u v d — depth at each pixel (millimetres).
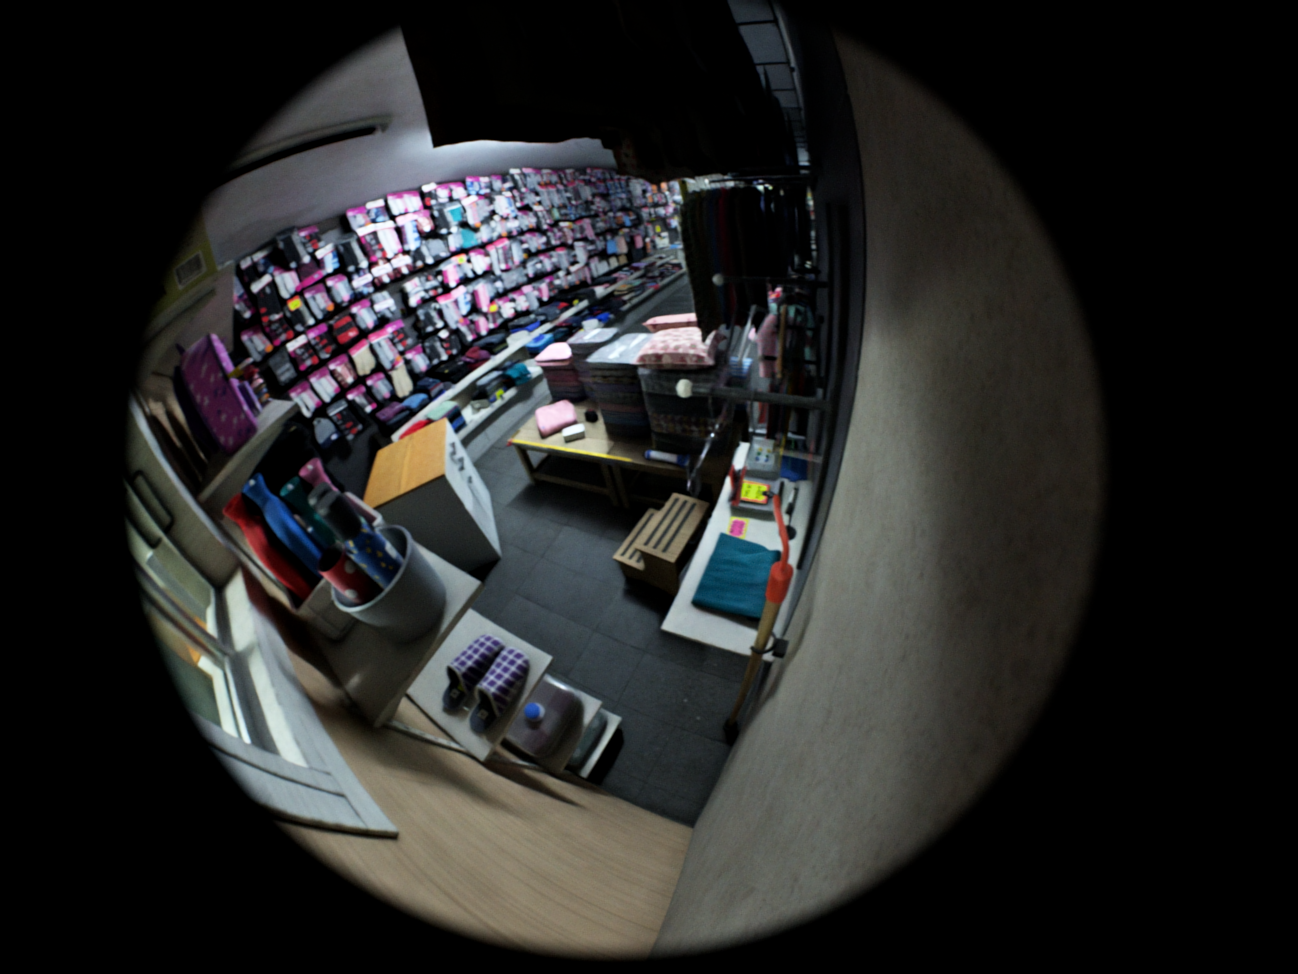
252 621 306
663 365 1653
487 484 3013
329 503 372
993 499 51
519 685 736
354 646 495
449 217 2814
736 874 113
